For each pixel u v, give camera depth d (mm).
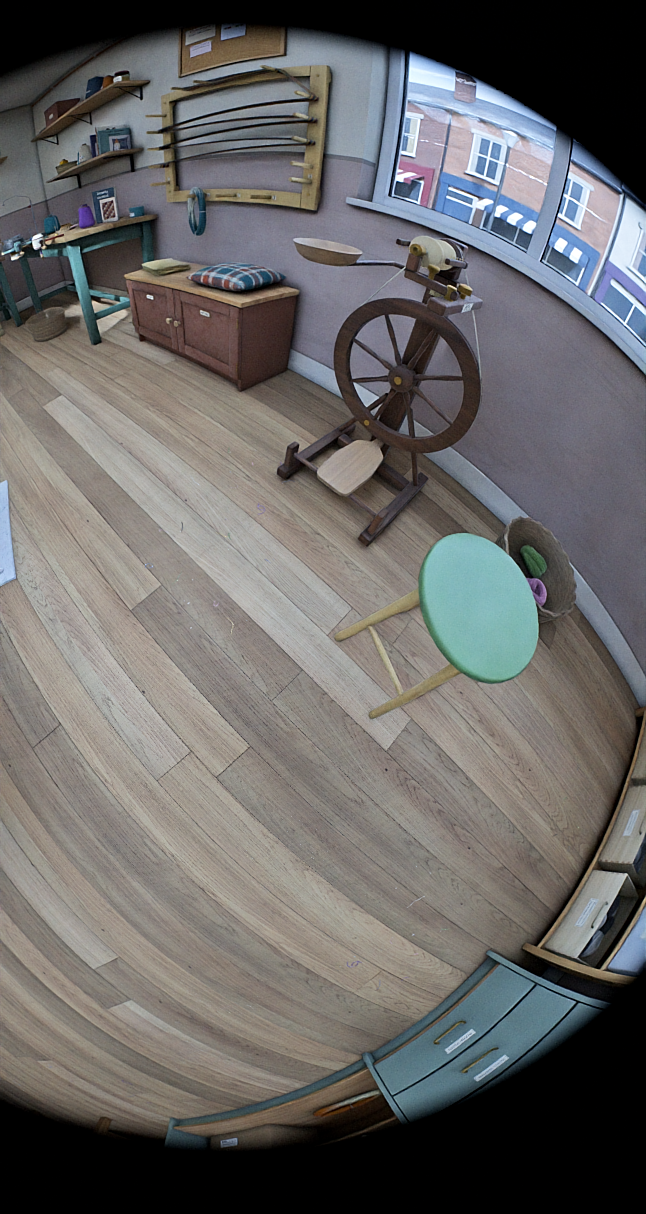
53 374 1584
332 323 1170
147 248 1357
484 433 1002
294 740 847
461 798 749
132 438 1304
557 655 919
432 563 542
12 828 705
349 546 1093
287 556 1074
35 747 816
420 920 586
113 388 1475
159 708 879
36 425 1378
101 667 922
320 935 597
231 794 788
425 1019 339
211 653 946
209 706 884
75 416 1388
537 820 673
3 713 850
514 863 619
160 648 949
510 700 865
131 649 946
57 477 1223
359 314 750
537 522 931
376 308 697
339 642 959
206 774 809
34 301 1881
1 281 1601
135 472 1222
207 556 1072
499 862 633
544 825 658
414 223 579
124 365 1576
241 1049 362
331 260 448
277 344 1336
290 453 1096
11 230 1472
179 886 673
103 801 767
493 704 863
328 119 324
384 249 742
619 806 540
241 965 556
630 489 574
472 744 816
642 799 438
